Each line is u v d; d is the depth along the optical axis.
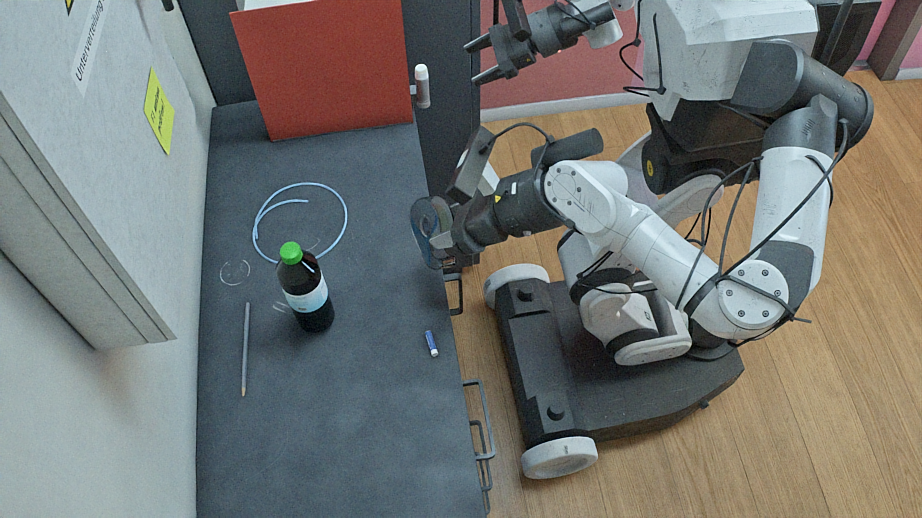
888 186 2.410
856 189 2.404
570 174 0.862
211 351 1.122
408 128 1.380
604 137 2.558
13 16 0.459
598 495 1.850
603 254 1.404
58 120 0.525
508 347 1.915
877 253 2.249
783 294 0.735
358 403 1.068
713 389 1.828
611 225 0.839
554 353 1.880
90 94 0.594
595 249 1.433
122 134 0.664
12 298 0.589
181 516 0.920
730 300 0.755
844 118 0.801
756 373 2.028
